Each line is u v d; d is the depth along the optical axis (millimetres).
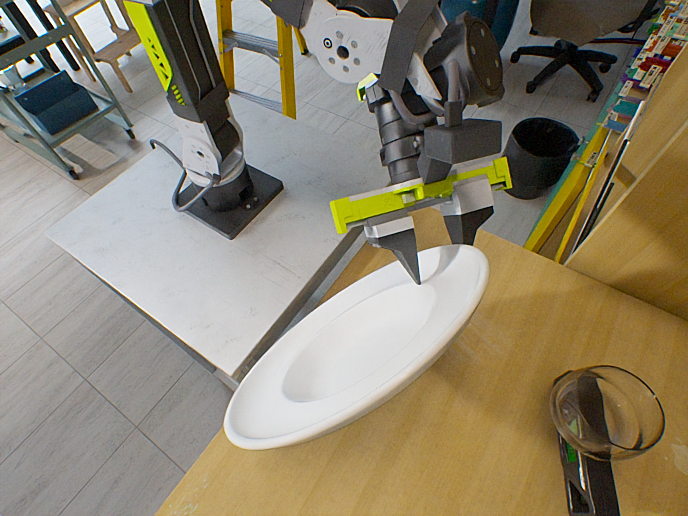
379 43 295
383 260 626
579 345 533
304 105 2338
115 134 2266
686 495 433
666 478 443
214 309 554
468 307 248
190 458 1287
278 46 1772
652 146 729
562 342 537
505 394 502
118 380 1446
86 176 2076
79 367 1481
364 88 374
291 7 304
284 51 1785
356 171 696
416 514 434
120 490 1245
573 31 1955
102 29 2998
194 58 445
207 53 454
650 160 749
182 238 629
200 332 535
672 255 487
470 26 287
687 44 596
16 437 1350
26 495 1249
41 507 1228
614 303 566
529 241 1374
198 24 427
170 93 464
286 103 1931
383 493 447
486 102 322
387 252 634
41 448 1326
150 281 586
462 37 283
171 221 650
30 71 2701
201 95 475
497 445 469
